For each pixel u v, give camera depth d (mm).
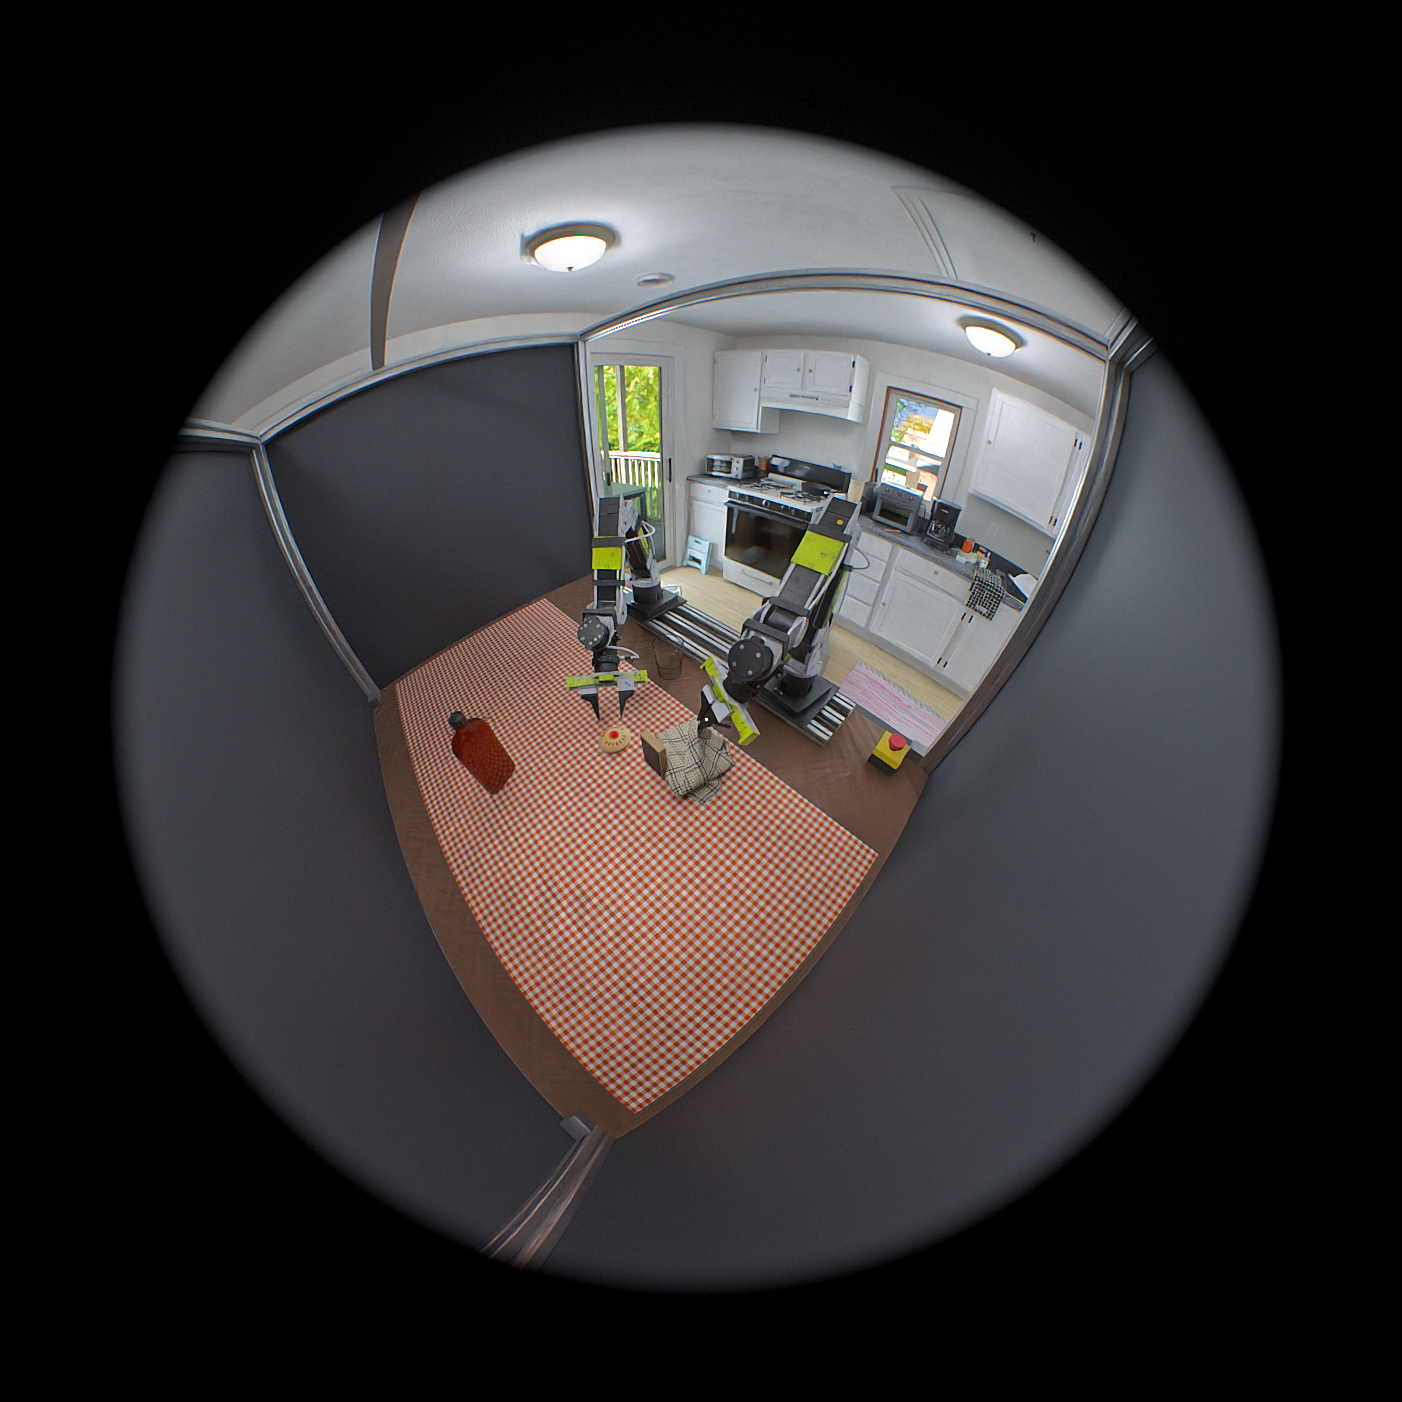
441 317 562
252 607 238
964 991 126
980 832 272
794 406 1785
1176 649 60
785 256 485
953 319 552
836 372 1487
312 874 221
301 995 86
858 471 2145
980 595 1550
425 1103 107
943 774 568
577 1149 169
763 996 417
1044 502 1089
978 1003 105
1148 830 57
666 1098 293
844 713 808
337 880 269
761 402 1971
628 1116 264
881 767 698
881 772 703
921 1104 68
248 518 195
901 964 229
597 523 661
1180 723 51
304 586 475
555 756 721
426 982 303
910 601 1997
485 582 985
